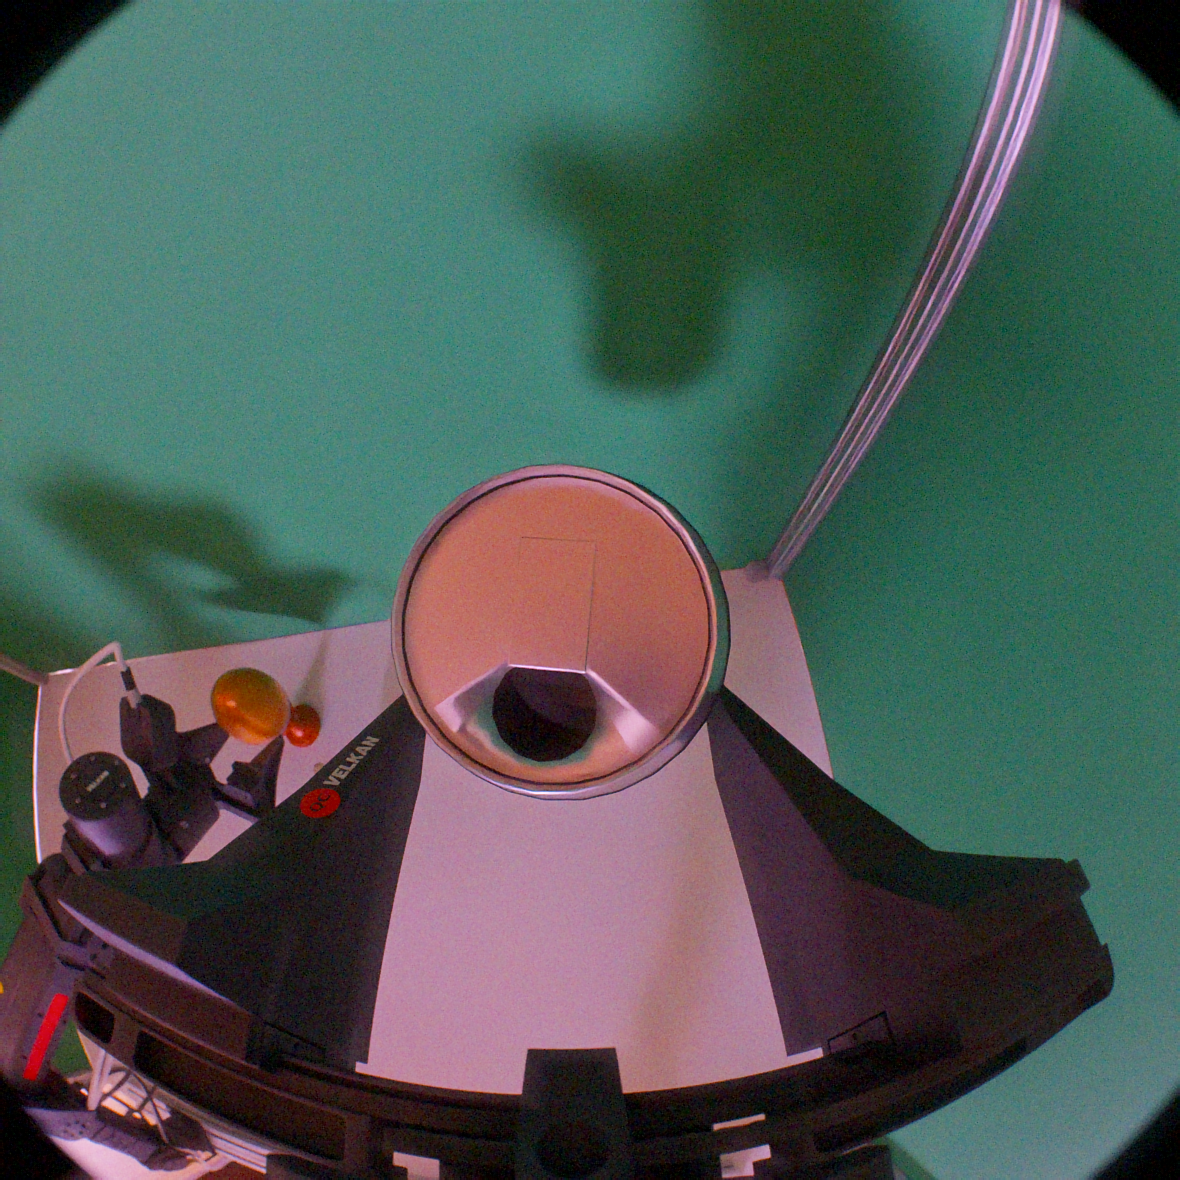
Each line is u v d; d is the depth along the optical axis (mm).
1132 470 116
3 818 303
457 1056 340
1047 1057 108
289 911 52
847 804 71
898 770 335
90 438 190
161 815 248
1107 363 113
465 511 89
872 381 276
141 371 171
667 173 155
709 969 381
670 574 86
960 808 257
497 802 446
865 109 114
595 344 243
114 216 90
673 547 86
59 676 478
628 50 100
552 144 138
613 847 430
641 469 353
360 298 188
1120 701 134
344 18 63
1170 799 94
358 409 252
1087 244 94
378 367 229
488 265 189
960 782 259
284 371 212
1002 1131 101
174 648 486
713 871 419
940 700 282
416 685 86
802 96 115
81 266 99
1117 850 120
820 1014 58
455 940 392
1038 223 115
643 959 387
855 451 326
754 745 87
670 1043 349
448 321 213
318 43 70
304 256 158
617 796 449
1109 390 117
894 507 311
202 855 406
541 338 234
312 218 142
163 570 339
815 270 205
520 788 79
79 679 206
